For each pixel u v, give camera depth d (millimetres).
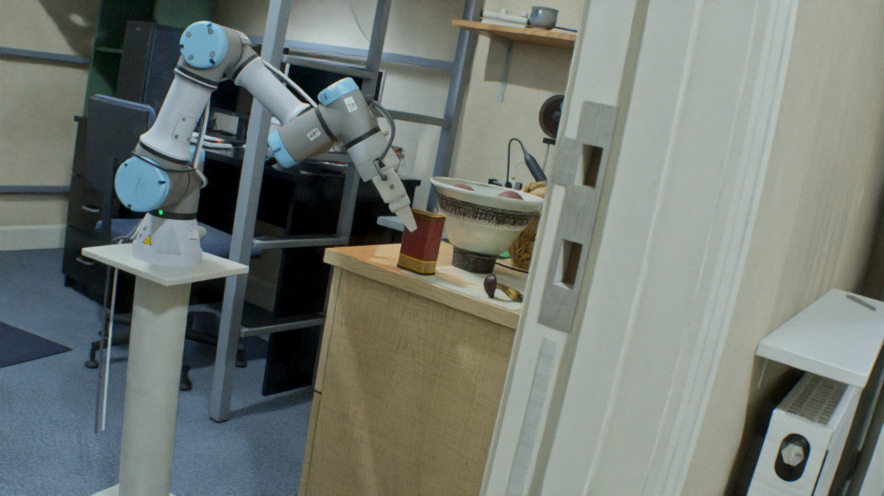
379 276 1267
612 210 544
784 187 705
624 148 537
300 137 1227
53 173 3802
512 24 2673
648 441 548
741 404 807
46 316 2910
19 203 3685
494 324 1163
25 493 1719
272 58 2146
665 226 536
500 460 618
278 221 3334
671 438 545
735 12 499
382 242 2919
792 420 793
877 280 2170
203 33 1204
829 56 770
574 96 570
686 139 524
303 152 1240
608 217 546
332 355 1345
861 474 1653
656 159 524
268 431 2356
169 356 1442
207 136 2908
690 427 559
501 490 619
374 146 1227
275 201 3339
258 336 3204
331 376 1349
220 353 2308
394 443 1278
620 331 544
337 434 1348
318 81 2870
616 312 545
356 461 1326
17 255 3631
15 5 3386
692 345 534
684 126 524
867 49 1042
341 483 1349
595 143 561
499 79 2877
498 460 619
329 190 2614
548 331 590
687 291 529
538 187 1450
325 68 2305
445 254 1474
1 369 2351
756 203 552
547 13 2493
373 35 2495
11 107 3518
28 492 1726
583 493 564
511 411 611
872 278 2178
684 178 526
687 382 538
